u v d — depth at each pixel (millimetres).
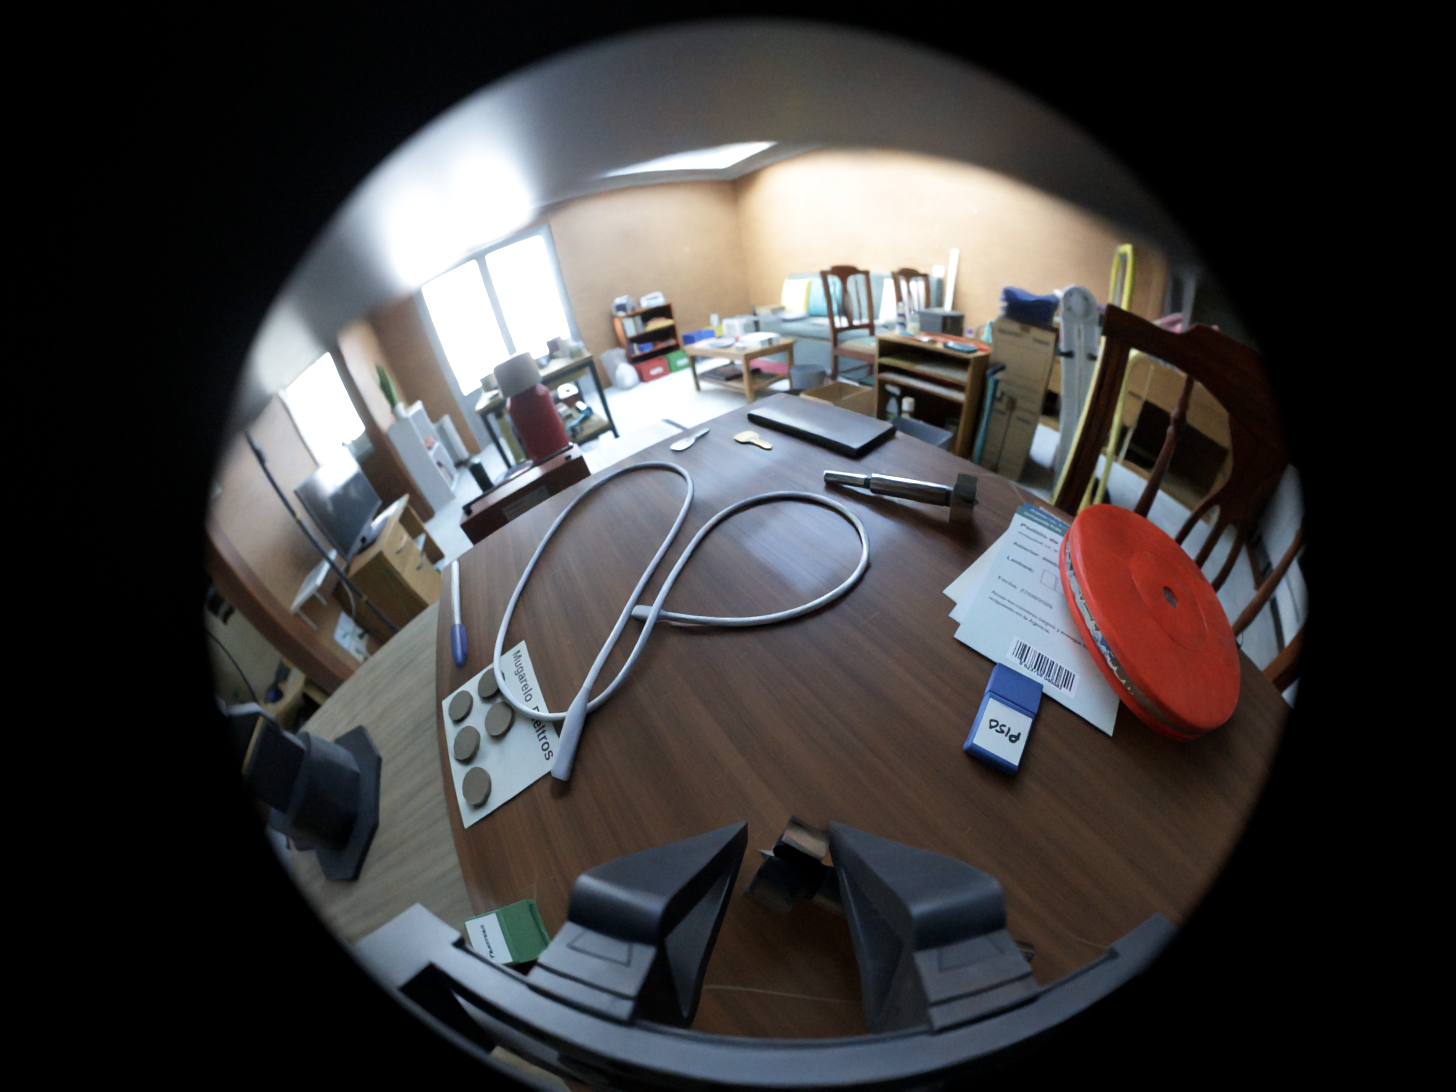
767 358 3240
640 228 2680
